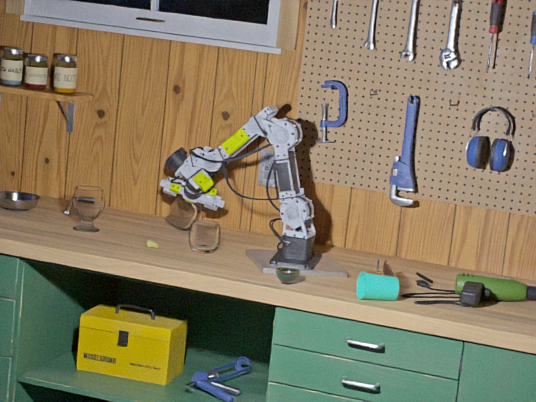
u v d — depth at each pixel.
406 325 4.190
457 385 4.184
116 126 5.198
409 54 4.735
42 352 4.822
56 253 4.536
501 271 4.801
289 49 4.935
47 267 4.765
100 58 5.187
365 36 4.830
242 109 5.032
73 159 5.270
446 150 4.786
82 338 4.795
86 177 5.261
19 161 5.344
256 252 4.678
